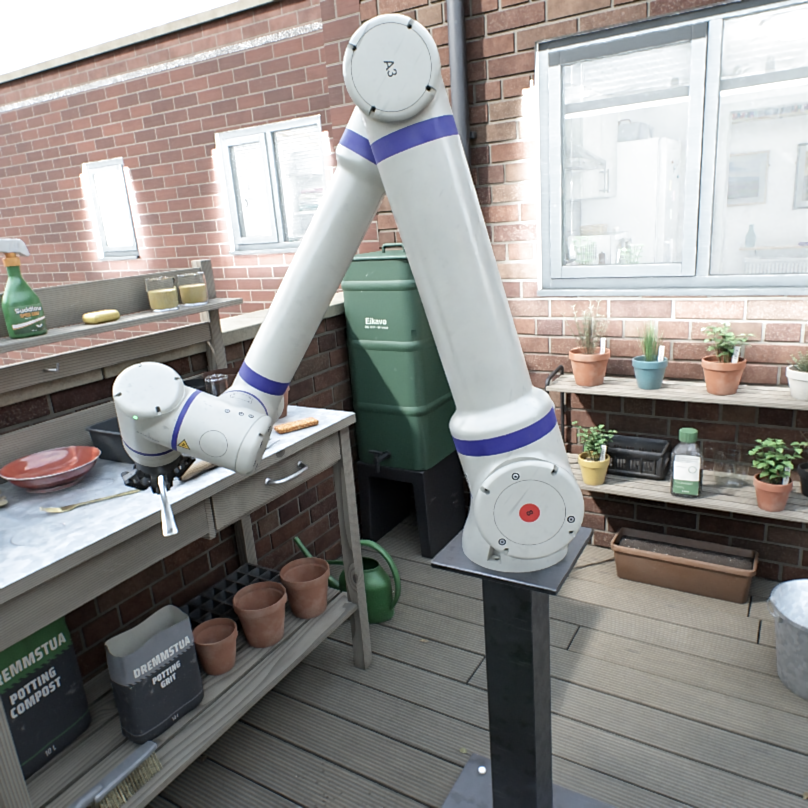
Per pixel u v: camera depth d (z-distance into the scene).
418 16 2.585
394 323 2.578
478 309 0.885
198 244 4.791
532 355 2.728
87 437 1.752
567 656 2.149
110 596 1.917
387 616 2.401
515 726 1.310
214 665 1.790
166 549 1.426
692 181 2.264
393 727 1.906
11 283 1.492
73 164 5.256
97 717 1.684
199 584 2.205
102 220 5.296
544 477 0.918
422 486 2.728
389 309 2.572
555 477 0.917
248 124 4.264
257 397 1.091
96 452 1.597
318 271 1.035
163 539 1.417
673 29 2.172
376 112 0.808
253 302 4.670
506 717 1.315
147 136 4.755
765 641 2.153
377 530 2.994
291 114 4.074
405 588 2.608
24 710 1.486
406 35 0.782
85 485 1.520
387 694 2.049
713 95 2.175
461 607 2.456
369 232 2.967
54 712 1.554
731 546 2.451
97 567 1.287
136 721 1.555
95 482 1.533
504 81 2.483
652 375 2.331
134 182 4.955
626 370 2.545
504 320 0.907
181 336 1.996
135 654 1.525
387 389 2.684
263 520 2.449
